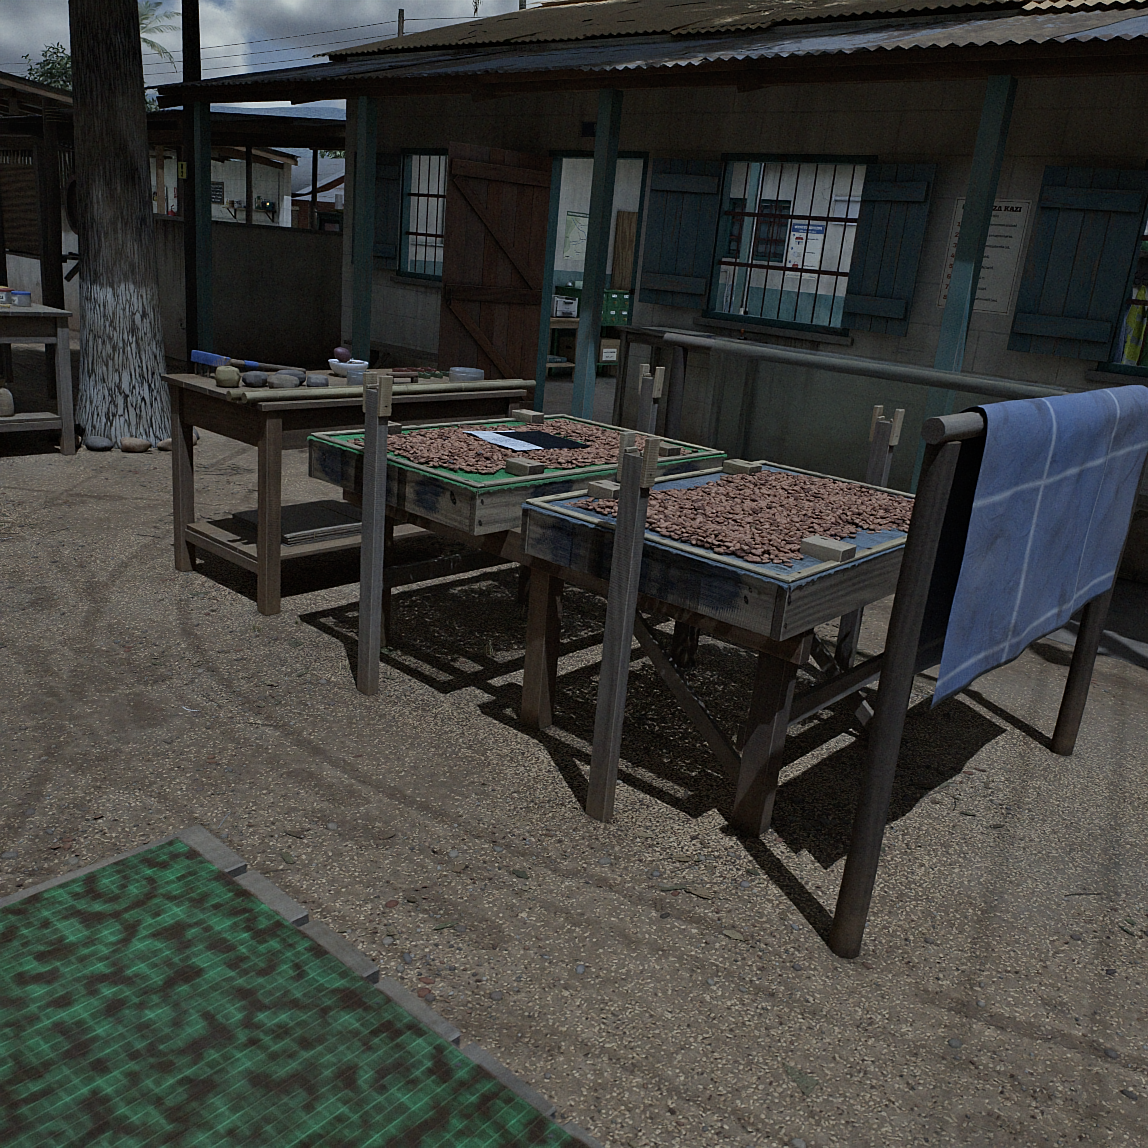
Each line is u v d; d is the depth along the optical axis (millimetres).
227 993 783
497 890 2314
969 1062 1935
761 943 2219
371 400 2965
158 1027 745
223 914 872
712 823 2675
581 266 11591
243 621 3718
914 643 1993
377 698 3204
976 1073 1909
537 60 6342
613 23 7781
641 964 2117
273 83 7172
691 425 7195
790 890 2418
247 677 3268
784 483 3208
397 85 6371
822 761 3072
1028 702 3662
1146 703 3756
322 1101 695
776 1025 1982
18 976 781
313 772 2738
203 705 3054
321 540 4056
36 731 2813
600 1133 1702
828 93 6151
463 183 7248
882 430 3319
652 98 6966
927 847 2658
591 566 2598
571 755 2963
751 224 9679
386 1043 750
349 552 4625
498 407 4423
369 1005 785
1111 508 2778
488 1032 1896
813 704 2846
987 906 2429
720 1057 1889
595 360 5868
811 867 2520
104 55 5700
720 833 2632
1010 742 3323
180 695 3103
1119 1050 2003
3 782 2554
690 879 2424
